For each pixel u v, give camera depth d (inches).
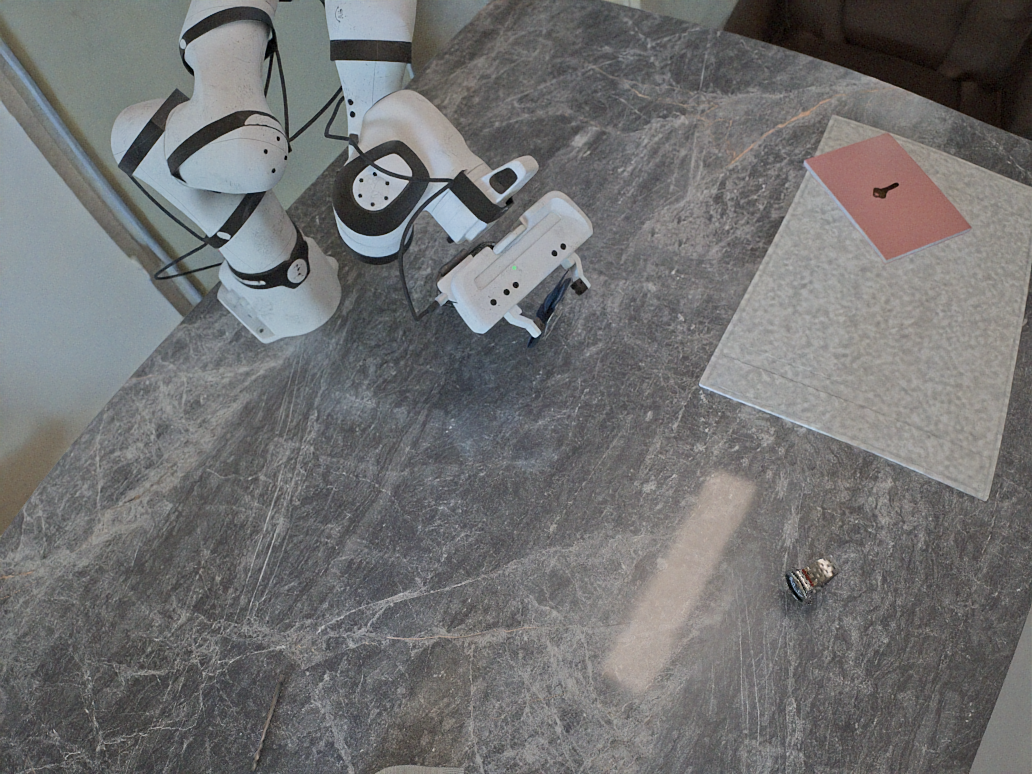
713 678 31.18
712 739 29.99
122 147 33.79
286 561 37.25
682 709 30.79
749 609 32.33
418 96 31.50
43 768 33.58
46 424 71.54
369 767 31.72
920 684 29.33
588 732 30.98
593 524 35.45
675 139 47.29
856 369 36.96
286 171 83.51
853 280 39.59
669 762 29.85
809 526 33.67
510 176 30.69
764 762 29.16
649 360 39.47
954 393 35.36
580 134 49.00
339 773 31.78
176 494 40.36
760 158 45.28
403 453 39.20
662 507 35.29
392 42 31.57
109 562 38.95
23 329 64.77
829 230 41.50
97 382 75.13
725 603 32.63
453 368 41.40
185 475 40.88
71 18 53.68
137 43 60.55
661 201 44.89
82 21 54.68
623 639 32.61
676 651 31.99
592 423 38.16
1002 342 36.17
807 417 36.15
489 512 36.67
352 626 35.00
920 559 31.97
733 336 39.13
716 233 42.95
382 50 31.51
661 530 34.75
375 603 35.37
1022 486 32.49
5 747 34.42
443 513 37.07
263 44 34.15
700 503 35.08
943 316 37.56
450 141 31.31
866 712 29.29
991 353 36.00
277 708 33.65
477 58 54.98
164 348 45.86
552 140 49.17
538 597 34.17
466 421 39.52
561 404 39.04
